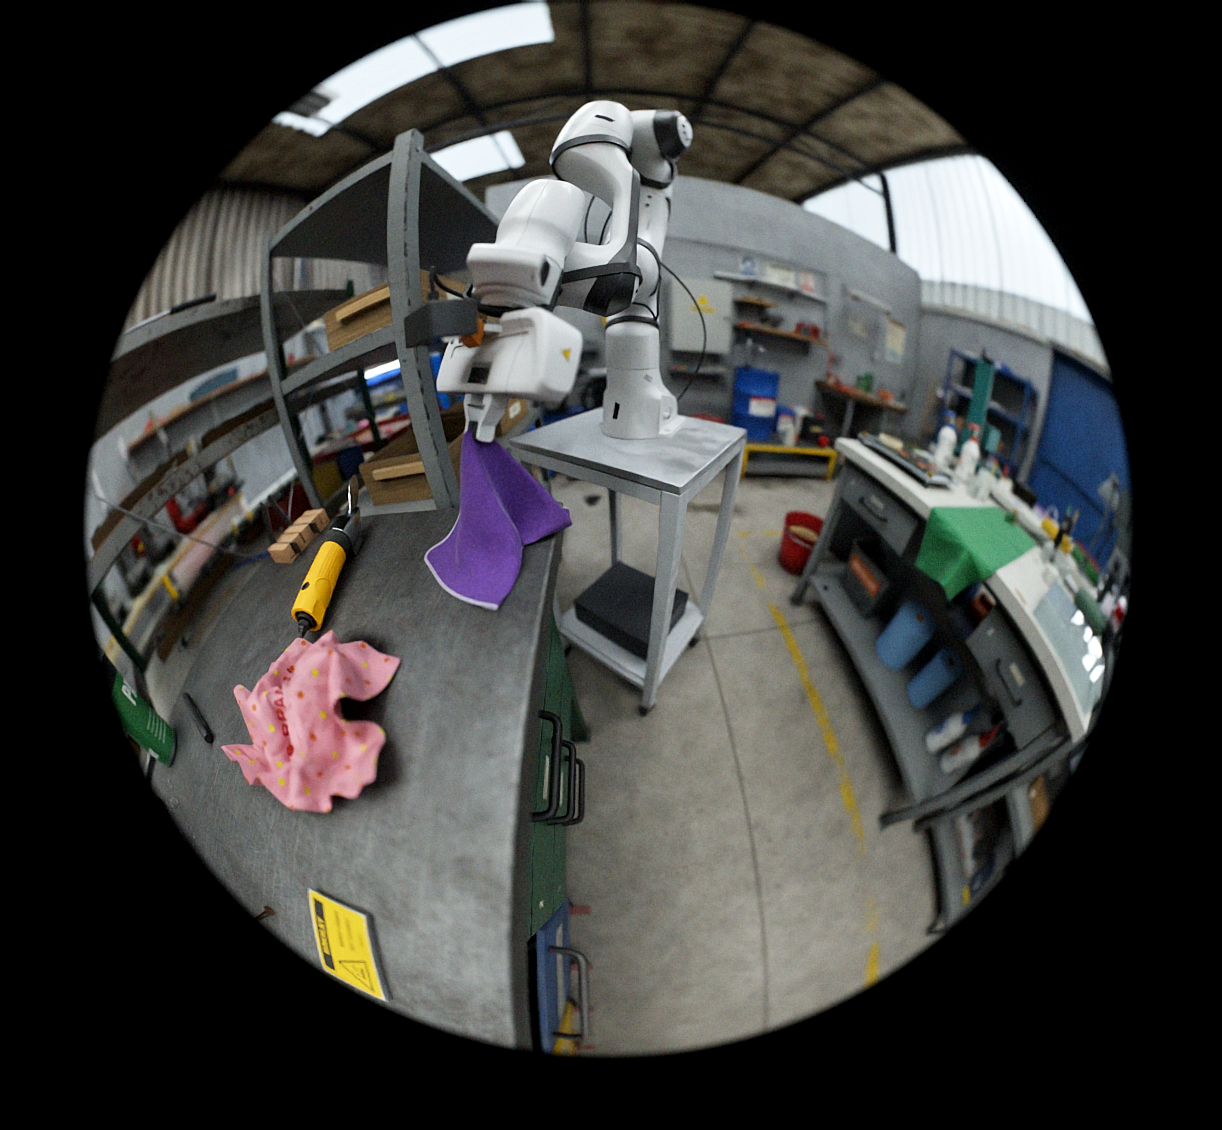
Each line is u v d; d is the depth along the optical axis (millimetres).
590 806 656
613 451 547
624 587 1002
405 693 183
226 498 977
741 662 1054
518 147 1778
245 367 1247
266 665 163
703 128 1353
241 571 325
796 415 2420
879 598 822
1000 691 182
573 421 737
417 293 292
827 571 1148
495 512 288
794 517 1475
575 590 1432
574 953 124
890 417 1953
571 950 130
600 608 931
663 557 516
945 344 1451
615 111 140
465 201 336
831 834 424
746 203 1408
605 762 781
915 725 492
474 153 1685
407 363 333
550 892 195
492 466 304
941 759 340
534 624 248
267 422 328
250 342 301
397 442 636
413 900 53
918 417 2215
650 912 348
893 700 599
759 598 1319
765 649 1087
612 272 276
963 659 716
